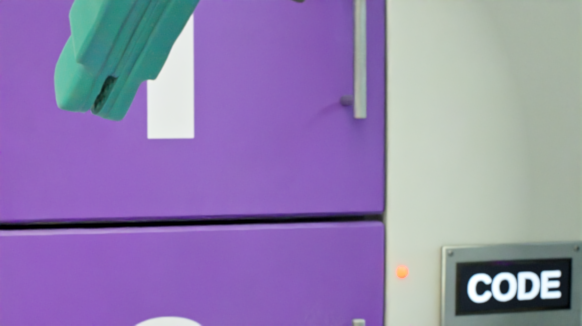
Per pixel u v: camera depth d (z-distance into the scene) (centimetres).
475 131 96.5
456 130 96.2
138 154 91.1
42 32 89.2
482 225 97.1
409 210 95.7
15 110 89.1
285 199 93.6
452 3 95.5
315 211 94.1
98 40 43.8
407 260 95.9
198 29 91.5
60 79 46.8
